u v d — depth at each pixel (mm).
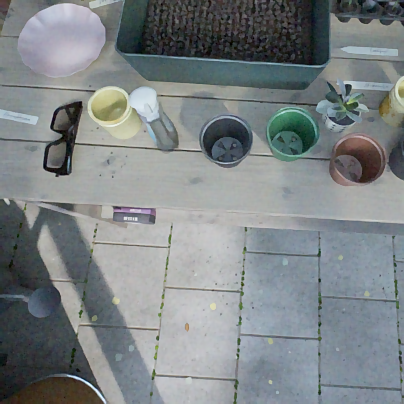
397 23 768
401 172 632
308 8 713
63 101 696
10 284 1307
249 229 1467
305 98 710
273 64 596
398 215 646
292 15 708
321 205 648
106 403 1265
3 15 1046
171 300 1381
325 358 1334
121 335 1341
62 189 645
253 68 617
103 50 731
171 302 1378
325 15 643
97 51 709
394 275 1430
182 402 1281
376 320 1377
